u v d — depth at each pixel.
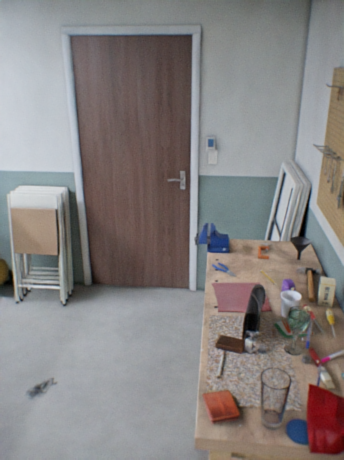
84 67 3.176
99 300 3.630
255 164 3.312
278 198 3.189
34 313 3.451
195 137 3.268
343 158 1.916
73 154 3.420
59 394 2.628
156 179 3.443
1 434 2.352
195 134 3.259
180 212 3.528
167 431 2.368
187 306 3.539
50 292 3.754
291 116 3.151
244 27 2.963
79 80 3.215
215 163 3.335
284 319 1.844
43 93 3.277
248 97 3.132
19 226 3.389
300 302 1.969
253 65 3.048
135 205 3.546
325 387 1.468
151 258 3.717
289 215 2.723
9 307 3.534
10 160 3.510
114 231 3.656
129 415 2.474
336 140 2.040
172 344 3.077
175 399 2.587
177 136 3.295
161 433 2.355
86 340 3.124
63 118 3.334
